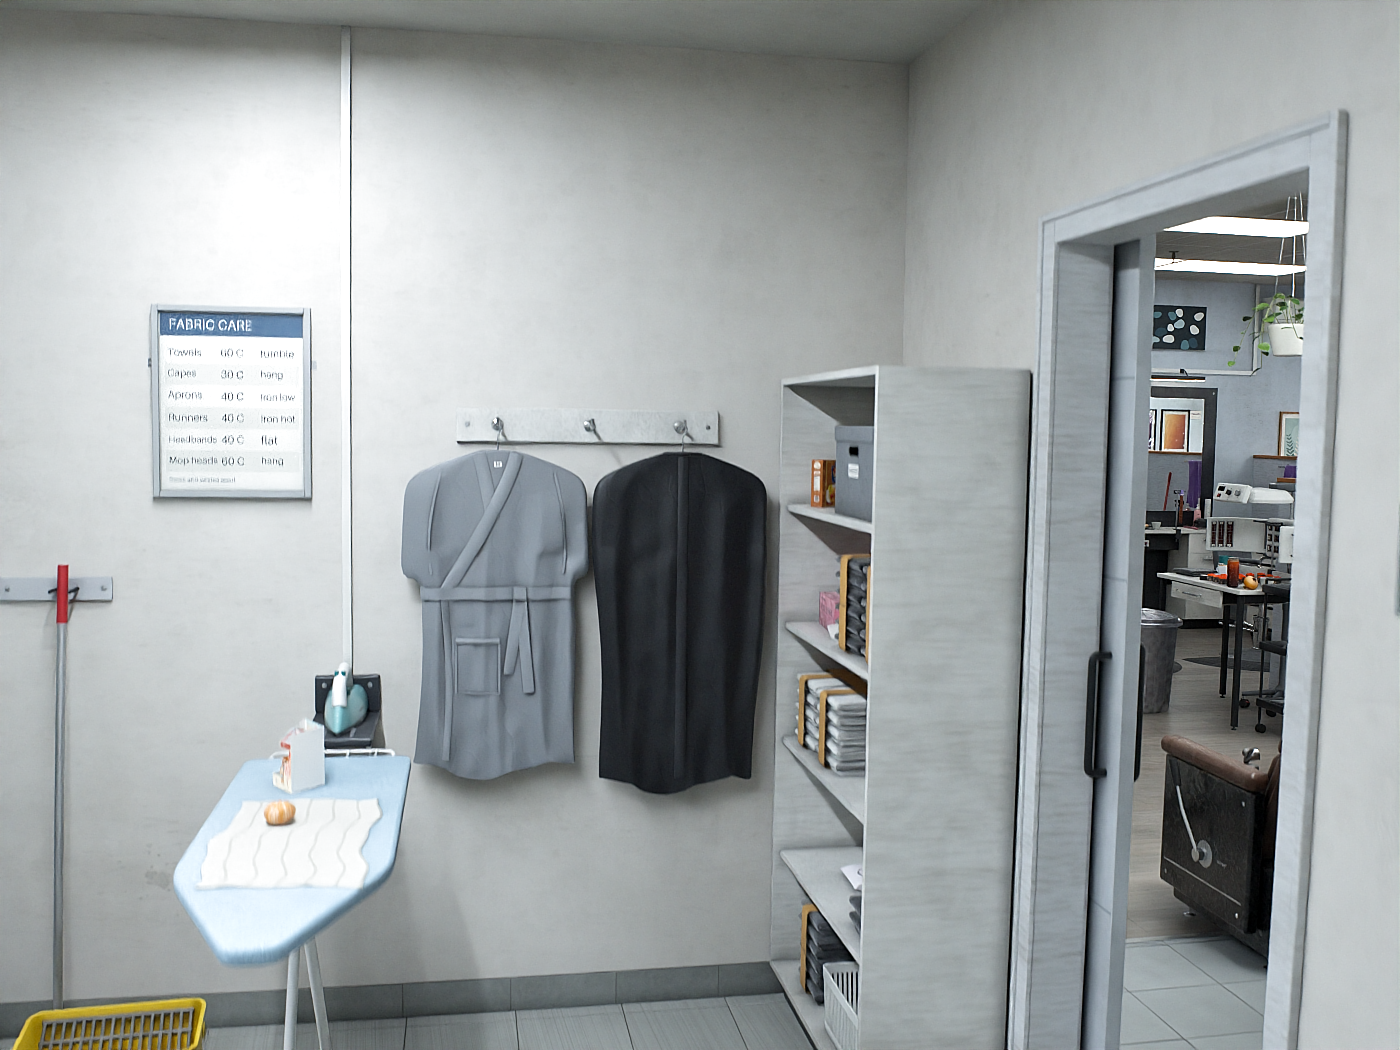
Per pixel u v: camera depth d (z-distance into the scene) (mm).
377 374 3377
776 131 3521
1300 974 1867
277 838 2361
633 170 3458
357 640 3422
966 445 2762
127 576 3300
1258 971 3891
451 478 3349
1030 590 2769
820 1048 3149
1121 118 2406
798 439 3558
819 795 3653
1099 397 2711
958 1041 2873
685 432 3464
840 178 3565
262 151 3279
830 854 3609
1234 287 10982
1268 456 10923
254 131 3271
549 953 3588
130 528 3292
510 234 3412
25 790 3294
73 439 3249
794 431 3554
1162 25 2257
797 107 3527
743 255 3532
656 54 3444
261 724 3393
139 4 3115
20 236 3187
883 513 2740
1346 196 1779
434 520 3343
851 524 2970
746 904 3684
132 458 3280
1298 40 1879
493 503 3362
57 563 3266
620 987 3626
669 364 3518
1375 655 1723
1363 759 1745
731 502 3488
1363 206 1744
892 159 3588
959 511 2771
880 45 3402
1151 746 6726
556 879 3575
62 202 3199
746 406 3568
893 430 2729
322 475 3372
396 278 3366
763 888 3690
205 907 2018
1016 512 2796
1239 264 9722
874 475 2738
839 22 3214
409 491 3335
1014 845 2885
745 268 3536
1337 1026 1790
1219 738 6918
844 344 3605
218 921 1962
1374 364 1725
